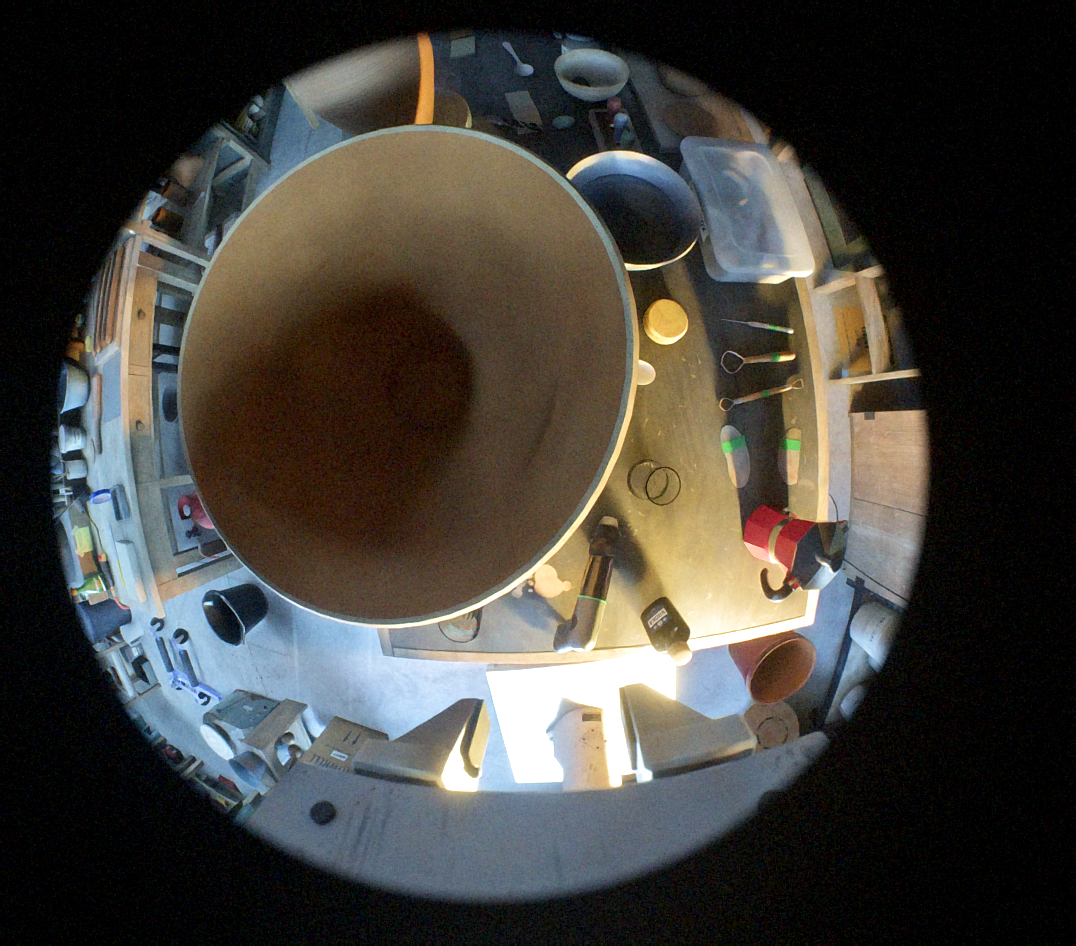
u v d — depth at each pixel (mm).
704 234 425
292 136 1367
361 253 416
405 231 393
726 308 465
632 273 489
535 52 452
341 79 245
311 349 473
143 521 894
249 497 387
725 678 1243
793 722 1043
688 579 518
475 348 500
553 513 291
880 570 841
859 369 1007
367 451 515
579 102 459
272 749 1315
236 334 384
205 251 1107
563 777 484
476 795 54
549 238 299
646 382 492
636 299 493
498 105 486
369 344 516
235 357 393
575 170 406
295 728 1567
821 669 1139
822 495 458
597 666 597
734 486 492
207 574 1149
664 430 506
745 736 53
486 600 284
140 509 887
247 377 414
